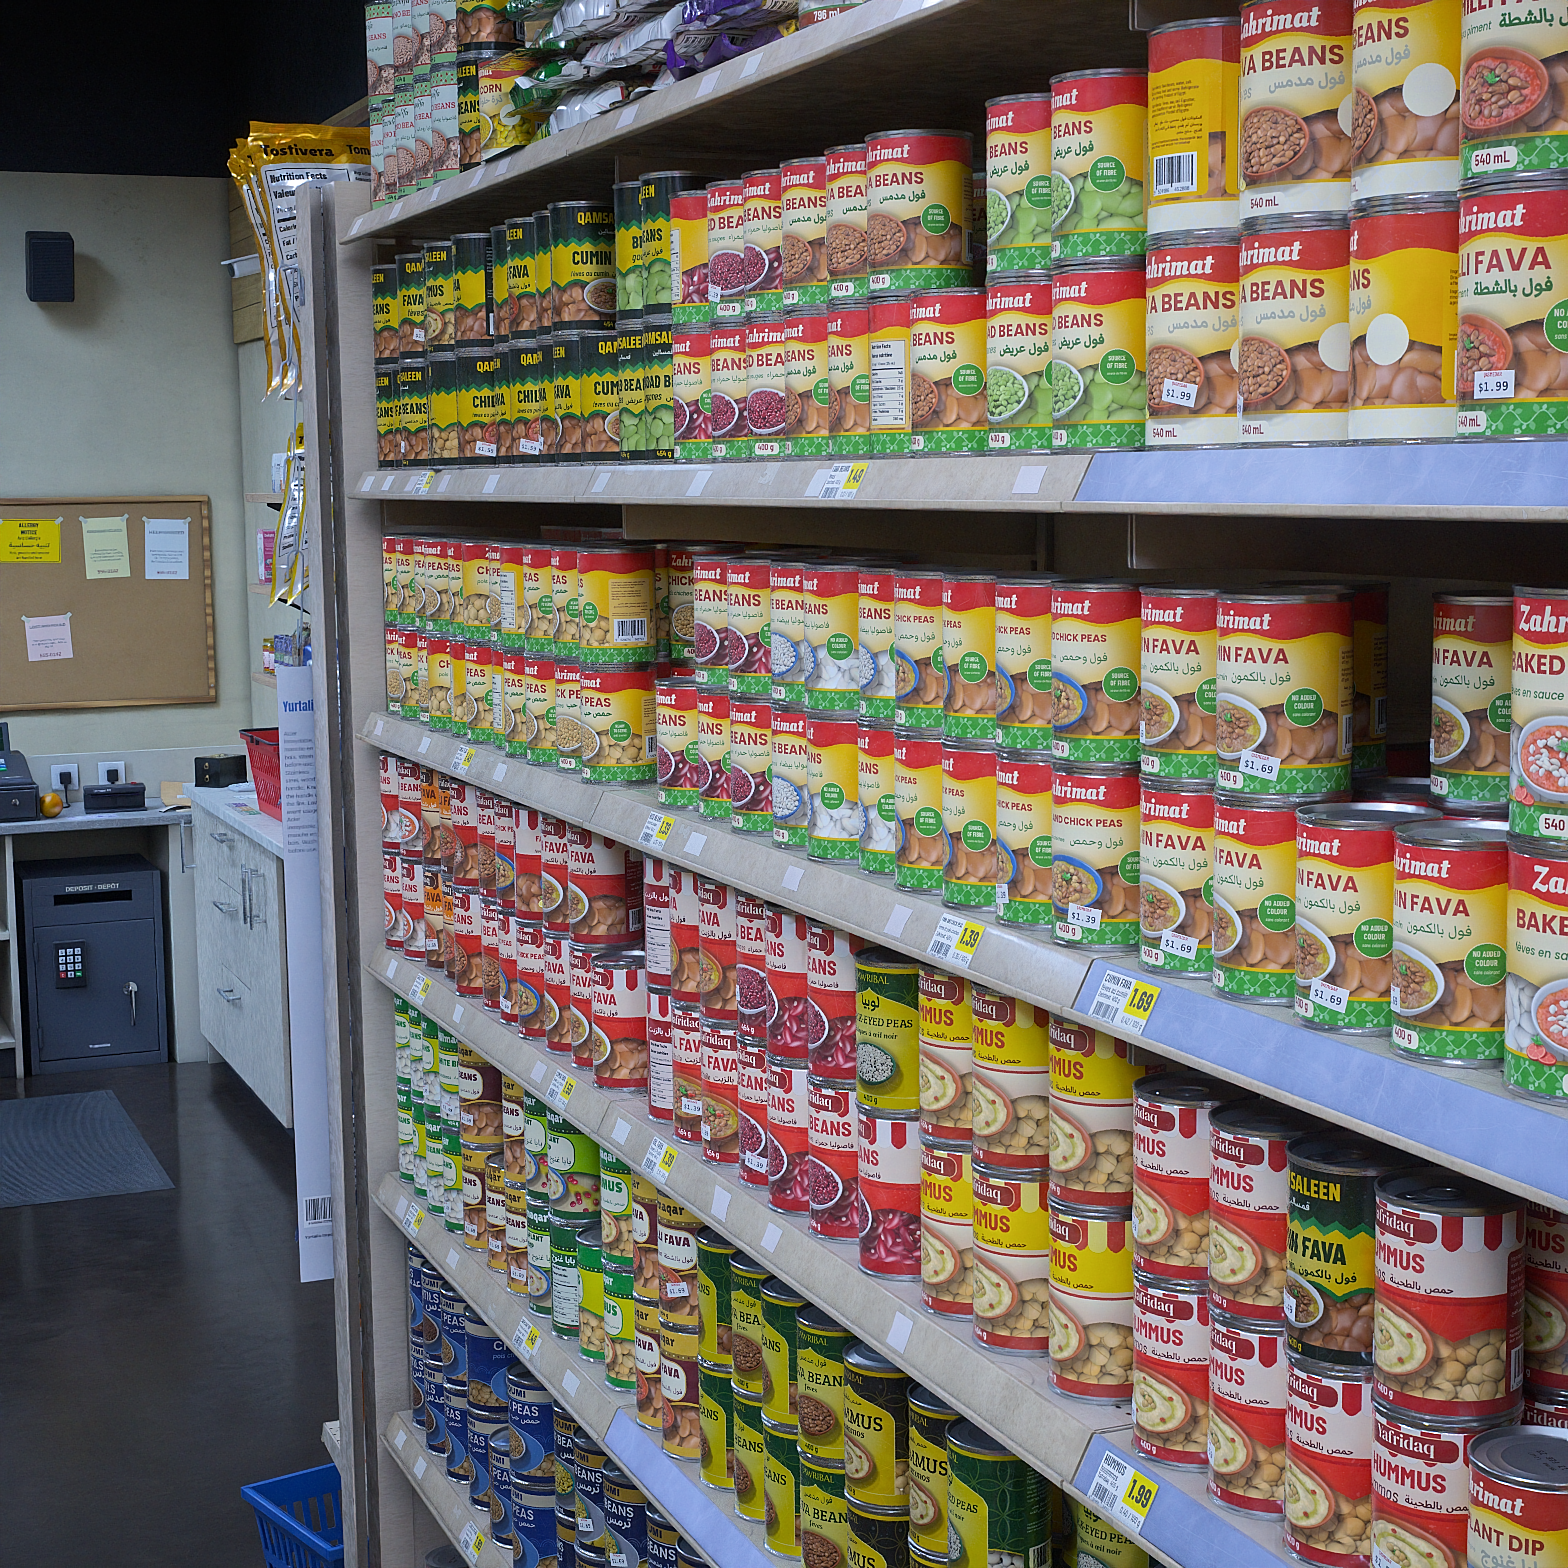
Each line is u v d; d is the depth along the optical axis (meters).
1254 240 1.343
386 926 3.190
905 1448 1.904
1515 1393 1.276
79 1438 5.020
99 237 8.997
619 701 2.398
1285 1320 1.375
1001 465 1.590
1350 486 1.238
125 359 9.075
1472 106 1.165
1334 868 1.306
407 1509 3.373
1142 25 1.466
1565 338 1.147
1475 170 1.165
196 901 8.144
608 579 2.384
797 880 1.924
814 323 1.899
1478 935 1.229
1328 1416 1.348
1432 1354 1.265
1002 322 1.608
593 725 2.408
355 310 3.180
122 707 9.199
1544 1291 1.300
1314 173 1.317
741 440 2.051
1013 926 1.630
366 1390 3.388
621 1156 2.311
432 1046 3.050
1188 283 1.414
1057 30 1.730
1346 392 1.329
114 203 9.004
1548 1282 1.298
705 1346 2.229
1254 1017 1.362
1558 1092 1.162
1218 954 1.410
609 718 2.400
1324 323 1.324
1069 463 1.510
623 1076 2.432
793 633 1.958
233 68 8.987
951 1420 1.811
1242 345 1.362
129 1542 4.525
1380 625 1.477
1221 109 1.395
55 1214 6.558
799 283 1.902
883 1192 1.853
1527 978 1.170
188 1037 8.241
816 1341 1.996
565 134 2.345
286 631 8.709
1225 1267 1.425
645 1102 2.395
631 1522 2.481
